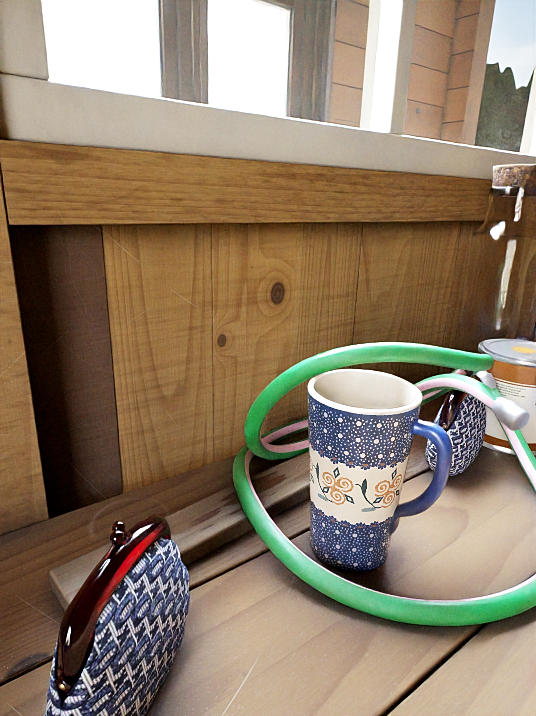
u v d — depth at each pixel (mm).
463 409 495
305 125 507
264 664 306
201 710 278
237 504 435
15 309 377
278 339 604
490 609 335
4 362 382
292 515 451
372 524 365
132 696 247
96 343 464
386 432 333
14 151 348
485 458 562
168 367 521
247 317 565
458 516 456
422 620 331
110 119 391
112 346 476
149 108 407
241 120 462
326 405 340
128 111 398
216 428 583
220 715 275
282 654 313
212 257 515
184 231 489
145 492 479
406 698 288
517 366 543
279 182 494
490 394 447
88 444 488
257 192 481
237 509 428
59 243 420
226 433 595
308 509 460
